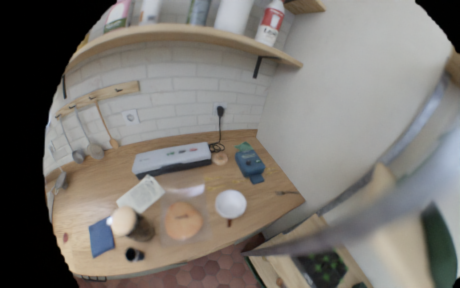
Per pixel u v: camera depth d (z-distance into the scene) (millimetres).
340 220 125
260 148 785
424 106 117
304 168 552
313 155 493
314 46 325
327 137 417
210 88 464
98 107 156
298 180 601
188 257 259
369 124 276
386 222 66
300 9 244
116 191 264
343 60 267
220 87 487
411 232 78
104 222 164
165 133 485
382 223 69
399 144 196
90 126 166
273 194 547
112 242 147
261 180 560
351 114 317
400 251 55
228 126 695
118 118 268
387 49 139
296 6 230
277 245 273
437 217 67
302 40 351
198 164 495
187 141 589
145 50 180
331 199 451
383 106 224
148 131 415
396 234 71
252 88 579
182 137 552
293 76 466
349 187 375
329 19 216
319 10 210
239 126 741
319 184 493
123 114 274
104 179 253
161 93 345
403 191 54
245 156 583
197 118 542
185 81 374
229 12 168
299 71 430
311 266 283
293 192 581
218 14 173
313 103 428
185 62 314
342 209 410
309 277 251
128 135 348
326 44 284
